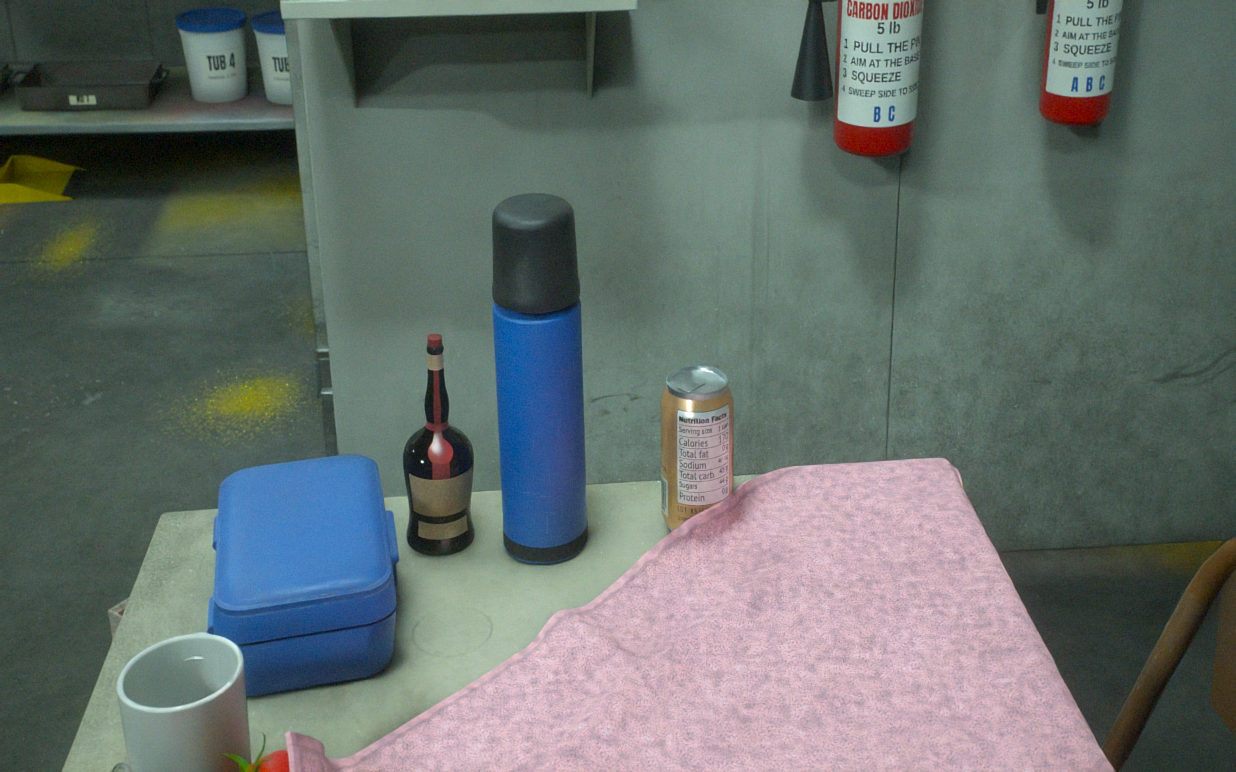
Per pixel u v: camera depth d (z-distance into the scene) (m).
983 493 2.831
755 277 2.646
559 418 1.300
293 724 1.166
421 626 1.270
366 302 2.599
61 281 4.052
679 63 2.508
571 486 1.329
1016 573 2.818
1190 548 2.887
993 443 2.798
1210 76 2.600
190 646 1.084
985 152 2.608
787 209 2.610
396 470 2.709
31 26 4.942
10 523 3.026
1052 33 2.454
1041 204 2.649
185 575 1.343
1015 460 2.812
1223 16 2.568
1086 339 2.743
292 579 1.183
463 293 2.609
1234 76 2.604
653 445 2.738
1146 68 2.585
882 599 1.284
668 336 2.669
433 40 2.461
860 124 2.424
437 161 2.527
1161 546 2.893
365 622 1.186
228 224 4.402
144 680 1.071
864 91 2.404
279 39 4.549
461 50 2.470
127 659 1.242
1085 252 2.687
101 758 1.140
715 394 1.328
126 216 4.459
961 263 2.672
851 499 1.421
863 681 1.190
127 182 4.707
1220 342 2.769
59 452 3.265
